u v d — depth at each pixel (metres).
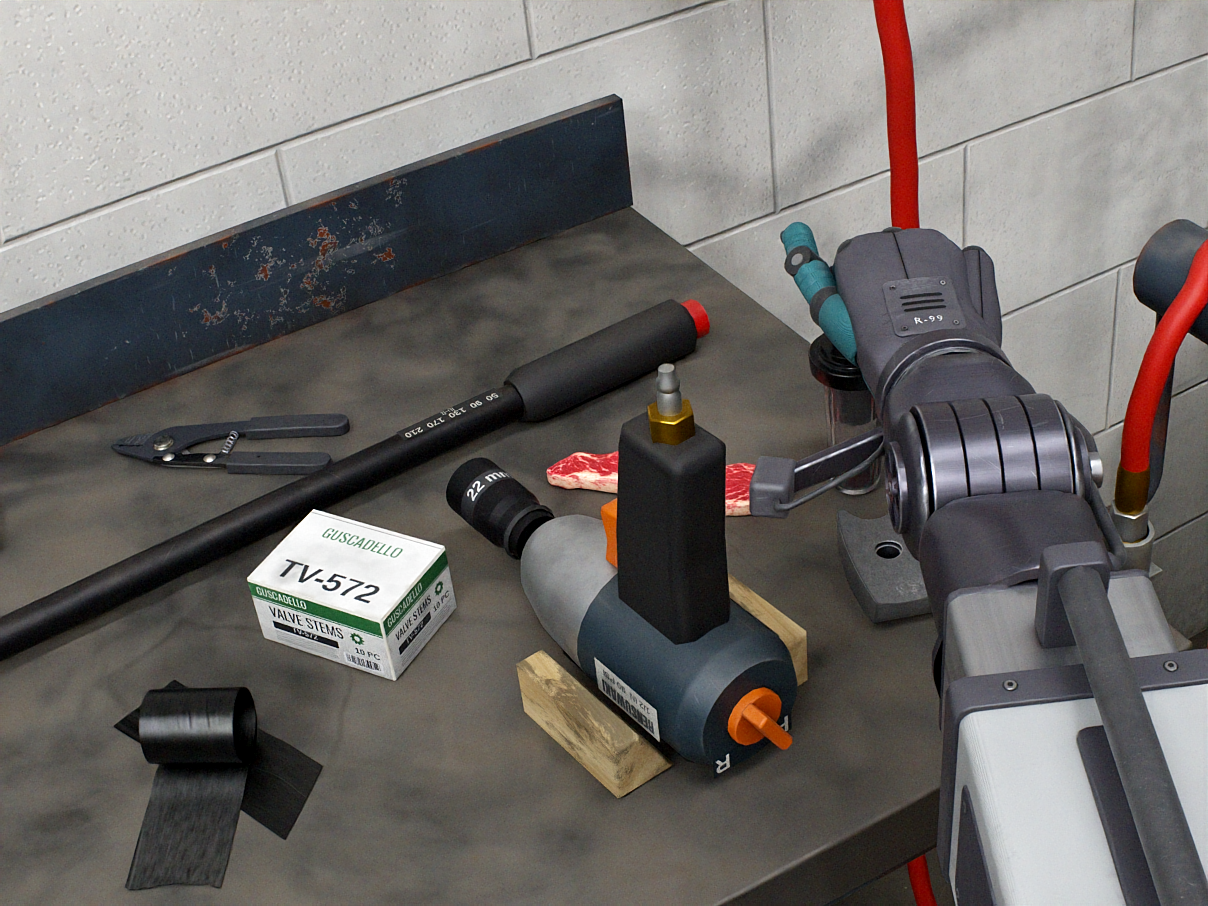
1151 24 1.589
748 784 0.873
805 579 0.988
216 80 1.177
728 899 0.820
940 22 1.463
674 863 0.839
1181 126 1.680
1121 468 0.977
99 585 1.004
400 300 1.267
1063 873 0.522
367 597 0.945
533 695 0.909
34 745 0.946
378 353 1.215
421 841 0.866
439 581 0.975
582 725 0.871
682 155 1.403
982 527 0.665
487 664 0.961
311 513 1.007
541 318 1.228
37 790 0.919
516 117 1.310
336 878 0.853
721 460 0.791
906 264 0.853
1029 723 0.570
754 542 1.018
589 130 1.284
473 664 0.963
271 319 1.233
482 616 0.992
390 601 0.940
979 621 0.619
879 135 1.494
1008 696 0.577
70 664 0.996
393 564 0.964
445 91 1.269
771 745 0.892
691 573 0.823
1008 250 1.645
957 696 0.582
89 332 1.167
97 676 0.985
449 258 1.281
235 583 1.037
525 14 1.268
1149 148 1.673
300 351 1.228
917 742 0.883
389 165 1.278
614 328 1.140
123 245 1.205
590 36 1.305
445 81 1.265
